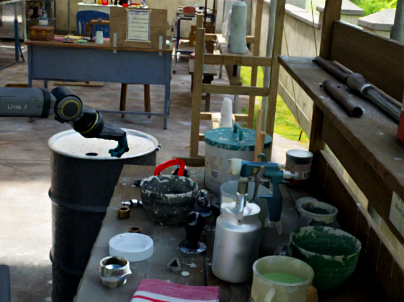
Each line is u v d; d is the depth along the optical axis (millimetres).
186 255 1354
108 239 1409
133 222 1511
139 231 1417
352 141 970
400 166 809
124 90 5962
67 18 11931
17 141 5046
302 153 1840
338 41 1706
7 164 4467
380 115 1110
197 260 1334
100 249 1357
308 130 5707
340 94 1187
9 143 4978
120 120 5939
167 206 1452
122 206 1607
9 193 3919
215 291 1164
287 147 5350
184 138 5449
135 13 5387
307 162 1812
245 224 1212
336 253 1306
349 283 1275
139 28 5426
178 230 1481
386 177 797
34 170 4375
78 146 2547
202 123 6023
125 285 1211
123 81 5588
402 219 1136
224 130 1824
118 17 5395
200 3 11900
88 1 11005
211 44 8923
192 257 1347
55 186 2491
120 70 5558
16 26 8759
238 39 3005
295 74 1530
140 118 6065
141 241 1379
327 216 1367
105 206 2428
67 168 2410
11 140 5064
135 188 1743
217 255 1243
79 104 1296
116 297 1165
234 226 1210
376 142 922
